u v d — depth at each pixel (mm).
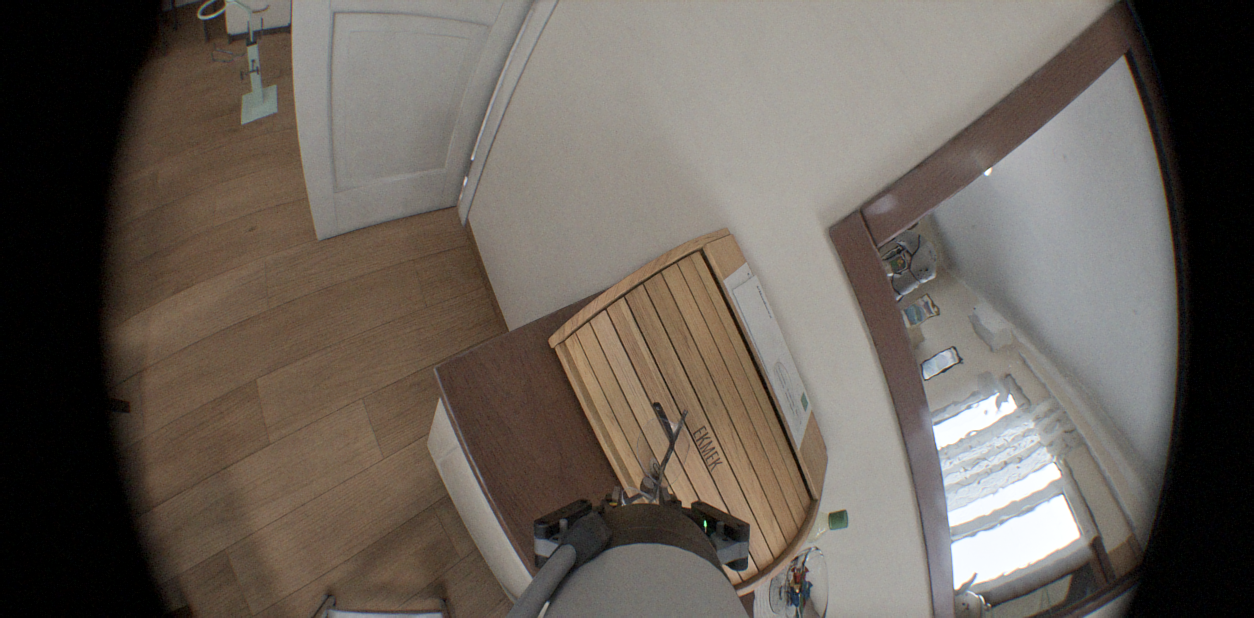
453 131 910
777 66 418
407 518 708
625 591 63
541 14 673
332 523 524
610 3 562
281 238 628
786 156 452
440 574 701
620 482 392
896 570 441
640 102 589
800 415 420
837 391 484
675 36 504
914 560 412
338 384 692
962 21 212
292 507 442
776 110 441
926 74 279
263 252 562
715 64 478
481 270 1218
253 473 372
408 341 926
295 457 506
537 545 147
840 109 379
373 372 798
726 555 145
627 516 114
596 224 745
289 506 436
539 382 372
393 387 834
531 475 318
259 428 433
